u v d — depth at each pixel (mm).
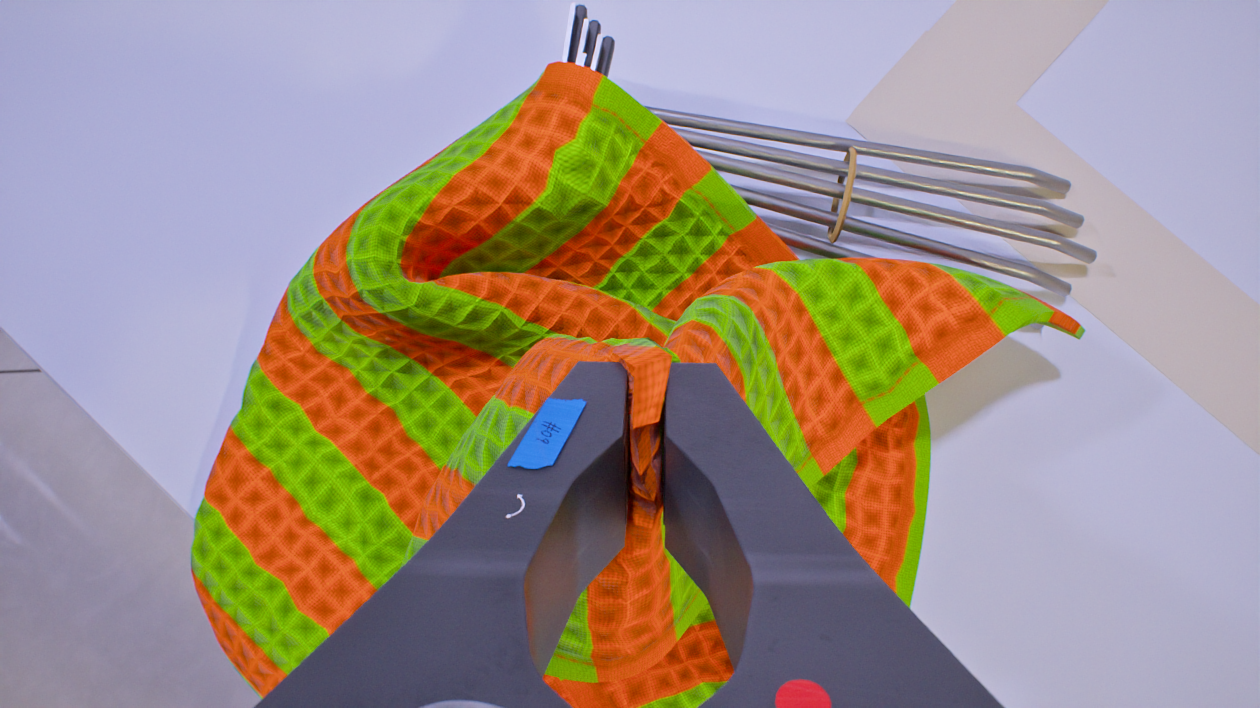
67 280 293
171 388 288
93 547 1012
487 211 240
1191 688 269
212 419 287
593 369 165
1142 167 285
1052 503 276
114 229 294
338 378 273
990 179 286
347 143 294
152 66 299
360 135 294
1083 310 281
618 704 263
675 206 262
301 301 260
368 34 297
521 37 296
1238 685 269
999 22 290
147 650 999
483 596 124
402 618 120
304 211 292
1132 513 275
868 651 117
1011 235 266
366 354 268
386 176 293
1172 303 280
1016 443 278
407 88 295
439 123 294
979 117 288
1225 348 278
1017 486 277
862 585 125
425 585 125
